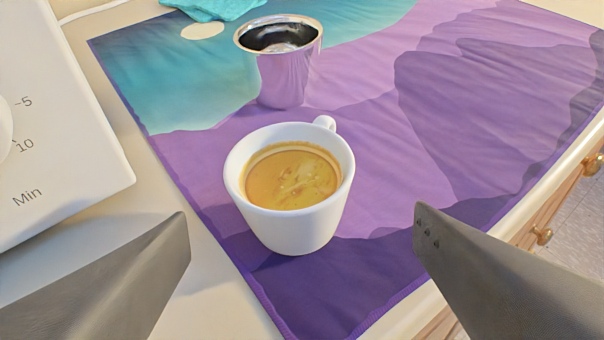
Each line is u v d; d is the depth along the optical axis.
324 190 0.180
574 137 0.250
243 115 0.290
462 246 0.087
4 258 0.204
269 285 0.184
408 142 0.256
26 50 0.147
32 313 0.061
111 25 0.458
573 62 0.326
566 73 0.312
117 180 0.213
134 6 0.504
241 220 0.215
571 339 0.051
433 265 0.105
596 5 0.430
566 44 0.352
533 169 0.230
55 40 0.153
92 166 0.198
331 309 0.173
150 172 0.251
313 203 0.175
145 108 0.308
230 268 0.194
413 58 0.341
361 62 0.340
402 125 0.270
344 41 0.374
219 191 0.233
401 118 0.276
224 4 0.449
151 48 0.394
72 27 0.468
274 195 0.180
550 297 0.060
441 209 0.212
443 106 0.285
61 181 0.190
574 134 0.253
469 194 0.219
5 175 0.169
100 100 0.325
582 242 1.177
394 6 0.437
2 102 0.145
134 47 0.400
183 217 0.119
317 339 0.163
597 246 1.159
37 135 0.169
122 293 0.075
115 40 0.419
